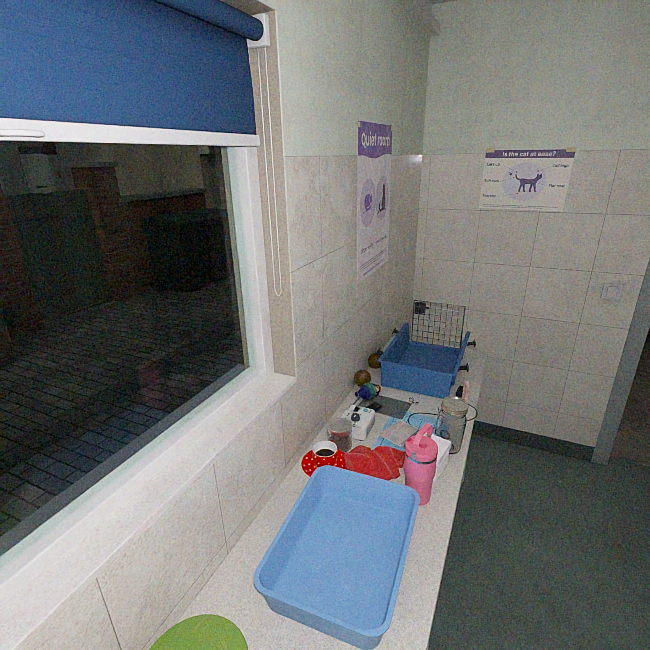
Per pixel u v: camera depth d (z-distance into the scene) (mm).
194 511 890
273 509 1165
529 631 1639
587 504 2223
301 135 1073
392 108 1719
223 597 933
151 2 684
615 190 2001
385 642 840
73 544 719
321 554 1025
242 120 930
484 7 1964
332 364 1514
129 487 816
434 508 1156
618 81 1855
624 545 1987
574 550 1968
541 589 1796
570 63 1903
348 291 1556
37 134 517
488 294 2435
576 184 2059
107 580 699
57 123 563
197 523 906
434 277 2537
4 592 622
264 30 894
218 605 917
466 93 2120
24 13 517
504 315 2439
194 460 913
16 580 636
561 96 1960
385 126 1664
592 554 1946
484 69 2051
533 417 2588
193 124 798
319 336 1368
